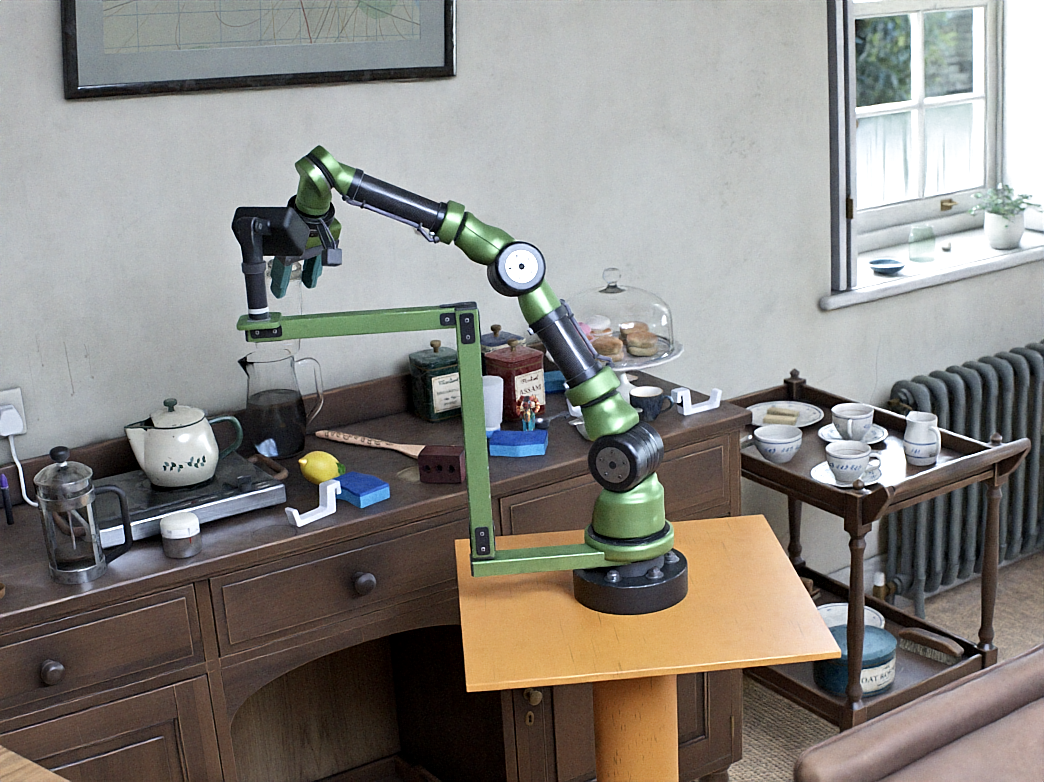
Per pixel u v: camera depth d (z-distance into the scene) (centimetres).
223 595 252.3
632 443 223.5
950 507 394.3
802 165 362.2
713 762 322.8
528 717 293.0
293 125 292.5
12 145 264.7
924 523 387.6
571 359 224.9
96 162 273.6
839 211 371.3
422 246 313.4
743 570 239.5
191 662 252.2
